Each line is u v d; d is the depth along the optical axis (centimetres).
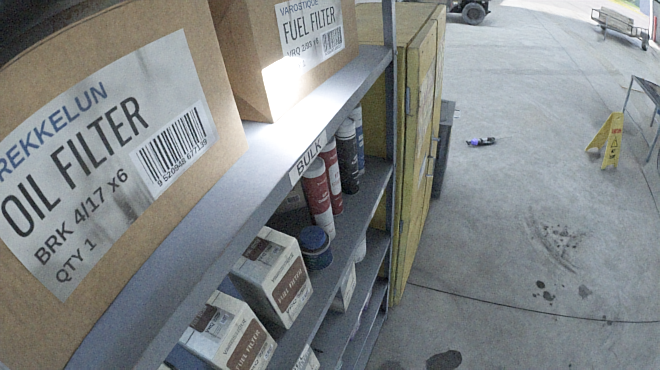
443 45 145.4
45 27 34.9
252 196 34.9
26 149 15.7
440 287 187.7
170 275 26.9
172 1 25.8
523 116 340.4
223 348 38.3
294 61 48.8
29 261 16.1
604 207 208.3
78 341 20.1
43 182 17.4
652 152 248.1
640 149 257.2
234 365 41.2
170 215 31.2
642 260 155.1
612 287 150.8
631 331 117.4
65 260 19.6
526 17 840.1
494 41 603.5
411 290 189.7
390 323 173.6
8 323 12.8
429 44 96.4
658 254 150.7
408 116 94.5
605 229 190.8
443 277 193.2
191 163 33.1
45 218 17.7
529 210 225.0
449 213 237.5
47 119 17.1
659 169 223.4
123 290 25.6
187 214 33.7
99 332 21.7
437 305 177.9
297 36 47.8
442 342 157.9
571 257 181.4
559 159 268.4
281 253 49.9
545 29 708.7
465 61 506.0
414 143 99.8
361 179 92.9
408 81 87.0
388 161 98.2
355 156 79.8
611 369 105.0
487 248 204.9
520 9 967.6
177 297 24.9
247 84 45.3
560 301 158.2
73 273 20.3
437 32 111.0
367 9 136.2
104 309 23.4
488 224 221.9
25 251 15.8
